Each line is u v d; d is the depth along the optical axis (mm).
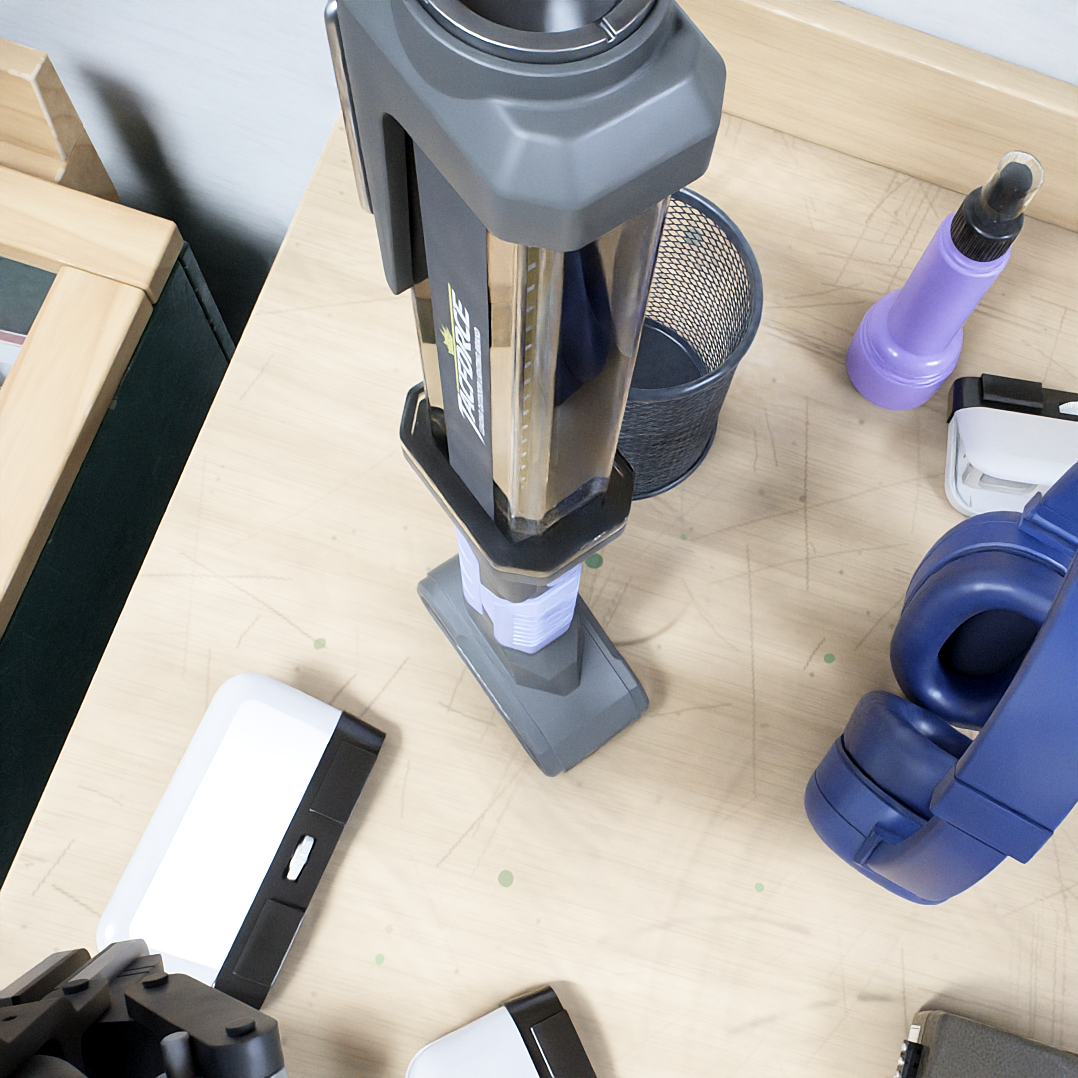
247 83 669
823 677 502
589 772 478
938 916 484
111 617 711
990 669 488
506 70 151
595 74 153
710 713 491
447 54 151
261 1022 208
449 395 267
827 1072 462
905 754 409
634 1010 458
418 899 456
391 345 512
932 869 357
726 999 464
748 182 558
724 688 495
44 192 632
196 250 867
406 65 161
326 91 657
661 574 504
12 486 591
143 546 726
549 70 151
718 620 502
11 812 659
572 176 158
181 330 686
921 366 506
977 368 551
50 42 683
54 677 660
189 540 478
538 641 417
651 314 522
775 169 562
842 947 475
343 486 493
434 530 494
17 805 663
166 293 653
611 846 472
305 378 502
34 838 442
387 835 461
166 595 471
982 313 559
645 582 502
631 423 439
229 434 492
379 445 500
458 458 299
